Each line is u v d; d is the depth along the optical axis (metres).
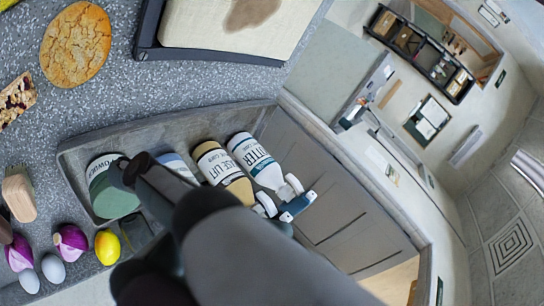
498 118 1.505
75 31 0.074
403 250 1.128
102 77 0.135
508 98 1.278
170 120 0.229
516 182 0.972
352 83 1.212
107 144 0.190
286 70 0.375
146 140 0.243
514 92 1.155
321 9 0.285
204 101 0.284
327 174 1.390
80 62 0.097
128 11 0.109
